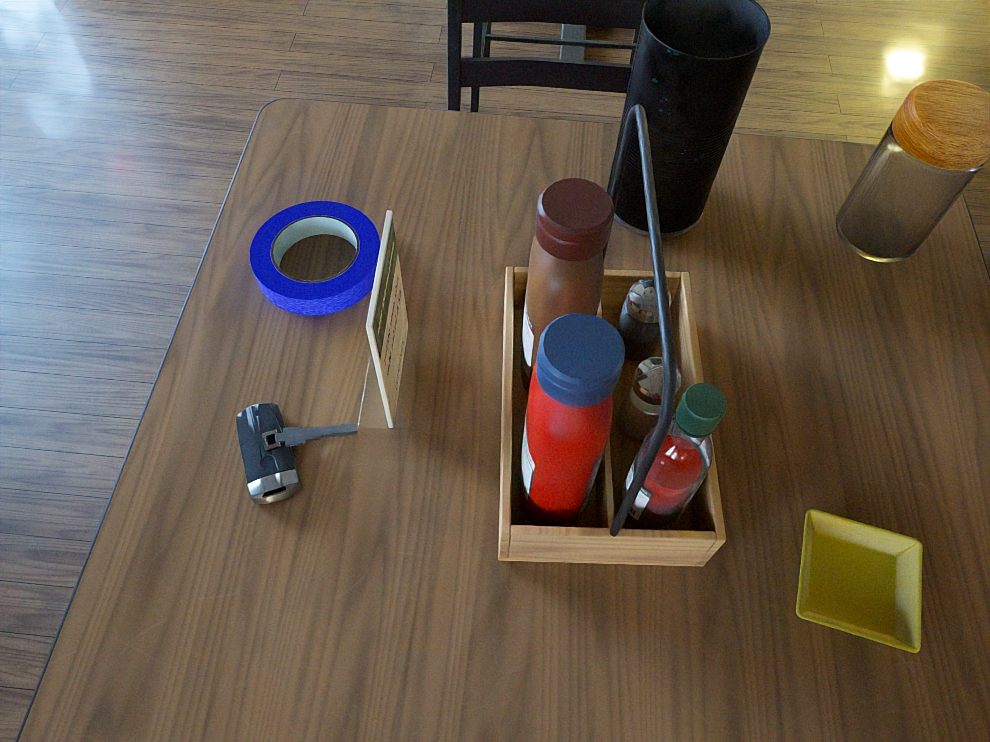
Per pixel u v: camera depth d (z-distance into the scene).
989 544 0.572
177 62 2.011
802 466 0.603
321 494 0.582
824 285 0.700
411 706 0.505
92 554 0.554
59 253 1.660
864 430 0.621
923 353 0.663
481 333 0.664
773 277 0.704
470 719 0.501
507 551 0.539
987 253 1.714
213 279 0.690
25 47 2.031
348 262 0.704
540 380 0.425
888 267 0.713
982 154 0.597
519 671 0.518
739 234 0.731
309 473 0.591
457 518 0.574
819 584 0.548
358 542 0.563
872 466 0.604
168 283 1.623
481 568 0.555
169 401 0.623
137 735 0.492
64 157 1.816
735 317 0.679
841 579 0.550
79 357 1.521
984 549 0.570
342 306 0.670
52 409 1.458
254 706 0.503
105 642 0.522
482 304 0.681
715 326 0.673
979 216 1.774
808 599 0.542
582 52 2.014
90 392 1.479
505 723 0.500
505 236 0.724
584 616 0.538
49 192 1.755
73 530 1.332
